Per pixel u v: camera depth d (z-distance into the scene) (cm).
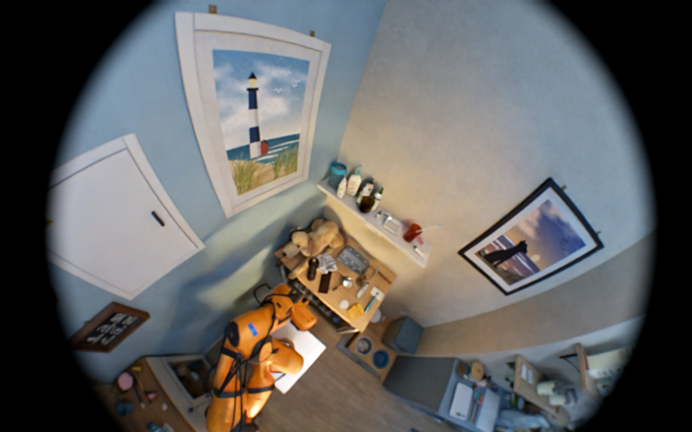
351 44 42.8
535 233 50.6
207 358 97.4
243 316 35.5
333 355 136.3
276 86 37.2
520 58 25.3
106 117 10.6
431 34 35.6
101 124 10.4
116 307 24.5
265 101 38.3
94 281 17.9
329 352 137.1
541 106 29.7
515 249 59.9
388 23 39.3
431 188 73.6
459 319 109.9
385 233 84.6
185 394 46.3
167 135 23.7
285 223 97.8
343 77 53.7
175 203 35.0
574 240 39.2
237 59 24.0
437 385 80.3
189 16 10.2
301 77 40.6
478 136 49.2
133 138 17.2
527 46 21.5
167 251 38.8
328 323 154.8
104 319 20.4
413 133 63.9
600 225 29.7
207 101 26.0
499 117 40.9
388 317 176.5
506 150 45.3
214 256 61.6
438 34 34.5
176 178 31.6
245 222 67.5
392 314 169.0
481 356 71.3
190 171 34.2
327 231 112.1
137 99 14.0
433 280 105.4
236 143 40.5
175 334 59.0
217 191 44.3
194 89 21.4
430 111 54.5
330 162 93.9
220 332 106.4
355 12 32.1
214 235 55.6
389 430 99.2
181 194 35.4
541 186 41.6
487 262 72.8
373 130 73.7
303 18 25.9
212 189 44.0
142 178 23.1
